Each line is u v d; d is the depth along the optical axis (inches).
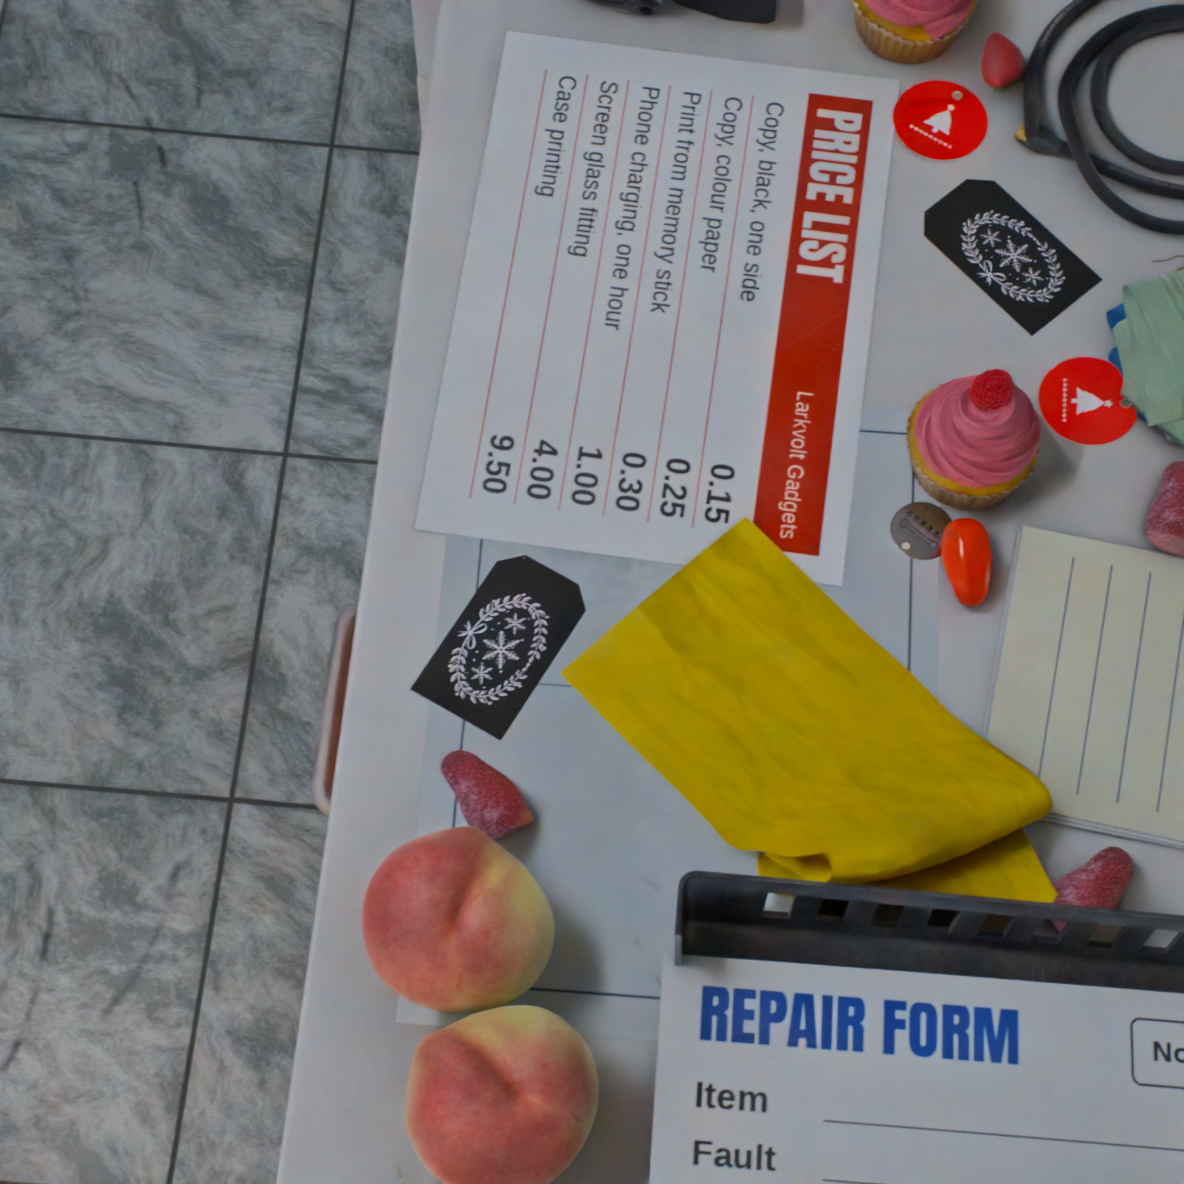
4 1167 75.88
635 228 48.52
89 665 82.48
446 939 39.87
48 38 92.44
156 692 82.14
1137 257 48.50
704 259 48.27
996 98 49.93
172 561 84.06
